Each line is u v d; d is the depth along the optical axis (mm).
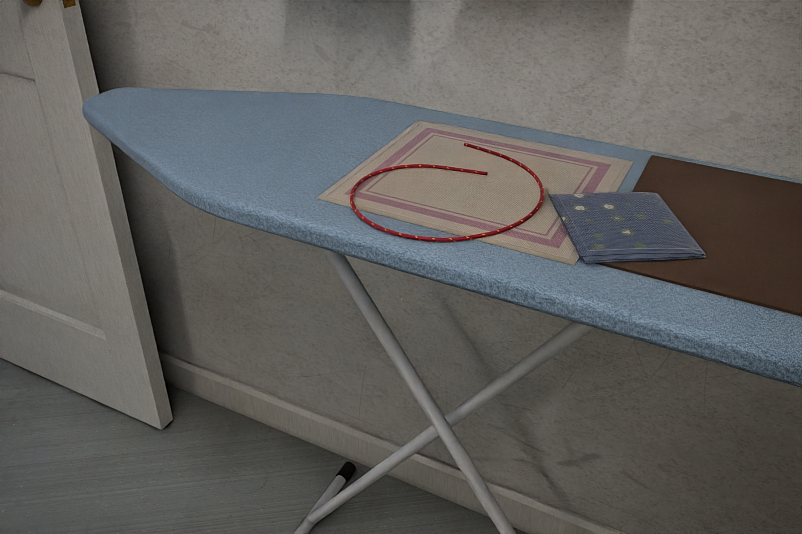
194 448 1668
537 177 863
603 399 1240
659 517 1312
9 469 1613
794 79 870
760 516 1207
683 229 761
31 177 1454
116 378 1683
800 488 1144
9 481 1585
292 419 1671
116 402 1739
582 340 1201
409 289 1324
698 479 1229
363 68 1141
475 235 750
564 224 772
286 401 1663
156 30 1303
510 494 1454
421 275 739
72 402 1791
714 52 896
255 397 1698
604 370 1209
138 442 1682
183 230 1542
